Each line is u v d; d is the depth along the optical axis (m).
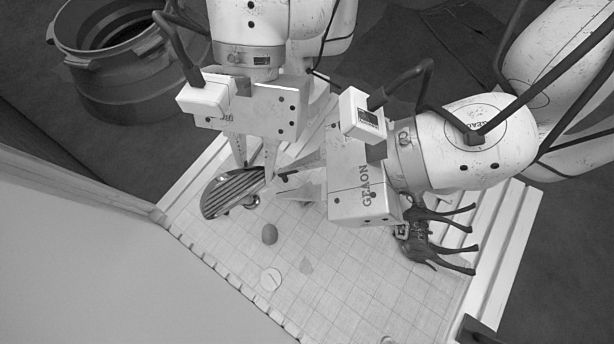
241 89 0.237
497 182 0.232
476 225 0.600
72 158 1.549
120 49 1.432
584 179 1.339
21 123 1.529
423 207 0.551
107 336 0.214
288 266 0.591
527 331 1.088
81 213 0.403
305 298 0.561
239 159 0.344
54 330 0.187
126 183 1.525
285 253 0.604
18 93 1.908
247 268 0.596
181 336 0.281
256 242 0.619
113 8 1.832
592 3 0.177
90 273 0.277
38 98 1.872
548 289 1.146
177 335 0.278
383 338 0.511
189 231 0.642
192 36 1.670
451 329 0.521
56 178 0.426
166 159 1.575
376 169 0.241
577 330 1.077
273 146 0.319
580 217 1.263
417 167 0.221
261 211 0.651
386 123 0.304
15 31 2.231
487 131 0.181
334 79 1.745
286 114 0.270
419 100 0.245
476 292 0.544
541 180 0.394
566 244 1.217
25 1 2.416
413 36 1.859
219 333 0.343
